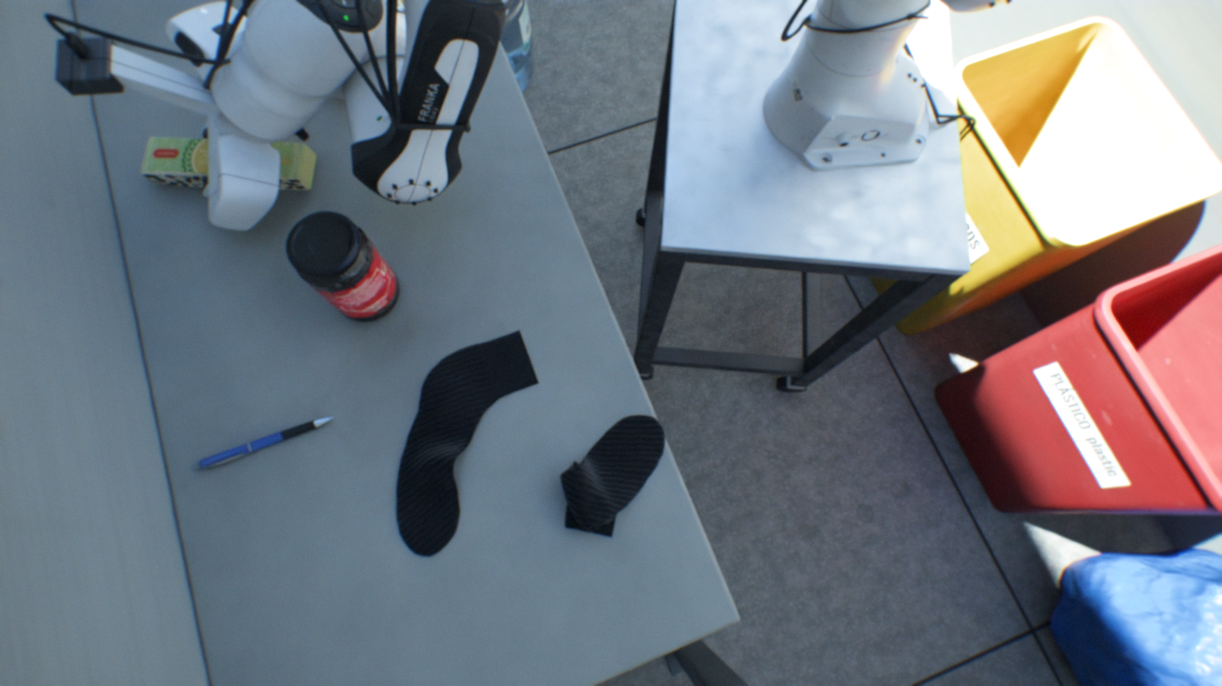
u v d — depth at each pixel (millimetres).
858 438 1562
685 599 635
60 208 648
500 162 769
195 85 619
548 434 678
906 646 1433
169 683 557
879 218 865
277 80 567
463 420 672
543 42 1869
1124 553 1450
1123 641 1210
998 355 1336
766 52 937
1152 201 1227
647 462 668
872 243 854
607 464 665
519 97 795
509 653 618
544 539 648
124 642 525
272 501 652
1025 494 1390
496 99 793
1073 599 1380
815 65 774
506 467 667
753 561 1476
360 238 599
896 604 1457
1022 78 1293
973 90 1260
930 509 1519
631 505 660
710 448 1547
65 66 557
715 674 983
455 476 663
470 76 521
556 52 1860
